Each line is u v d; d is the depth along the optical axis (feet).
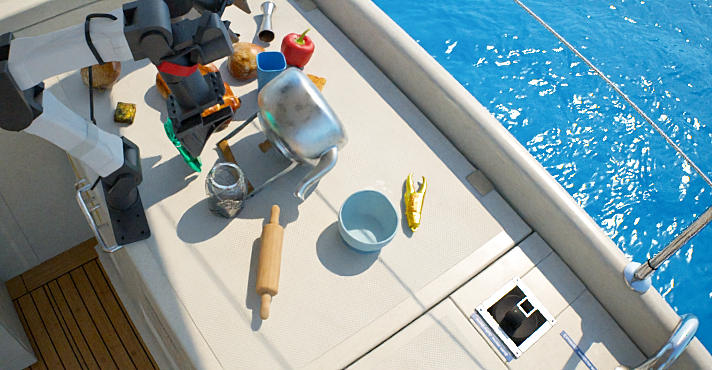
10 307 5.794
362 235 3.726
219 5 3.167
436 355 3.355
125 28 2.440
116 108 3.991
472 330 3.488
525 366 3.390
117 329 6.197
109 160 3.127
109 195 3.331
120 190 3.318
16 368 5.598
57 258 6.554
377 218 3.814
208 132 3.058
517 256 3.856
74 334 6.065
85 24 2.463
